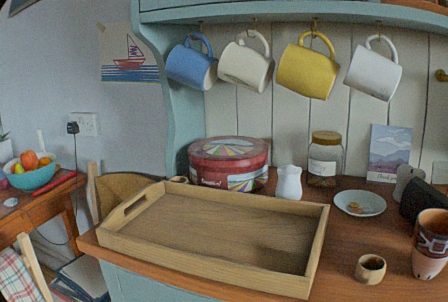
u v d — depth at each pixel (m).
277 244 0.549
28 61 1.246
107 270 0.620
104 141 1.186
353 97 0.762
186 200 0.714
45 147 1.363
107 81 1.087
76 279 0.915
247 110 0.884
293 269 0.483
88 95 1.148
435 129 0.698
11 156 1.423
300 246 0.539
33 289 0.643
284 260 0.506
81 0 1.028
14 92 1.359
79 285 0.891
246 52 0.623
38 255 1.749
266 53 0.622
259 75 0.612
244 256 0.521
